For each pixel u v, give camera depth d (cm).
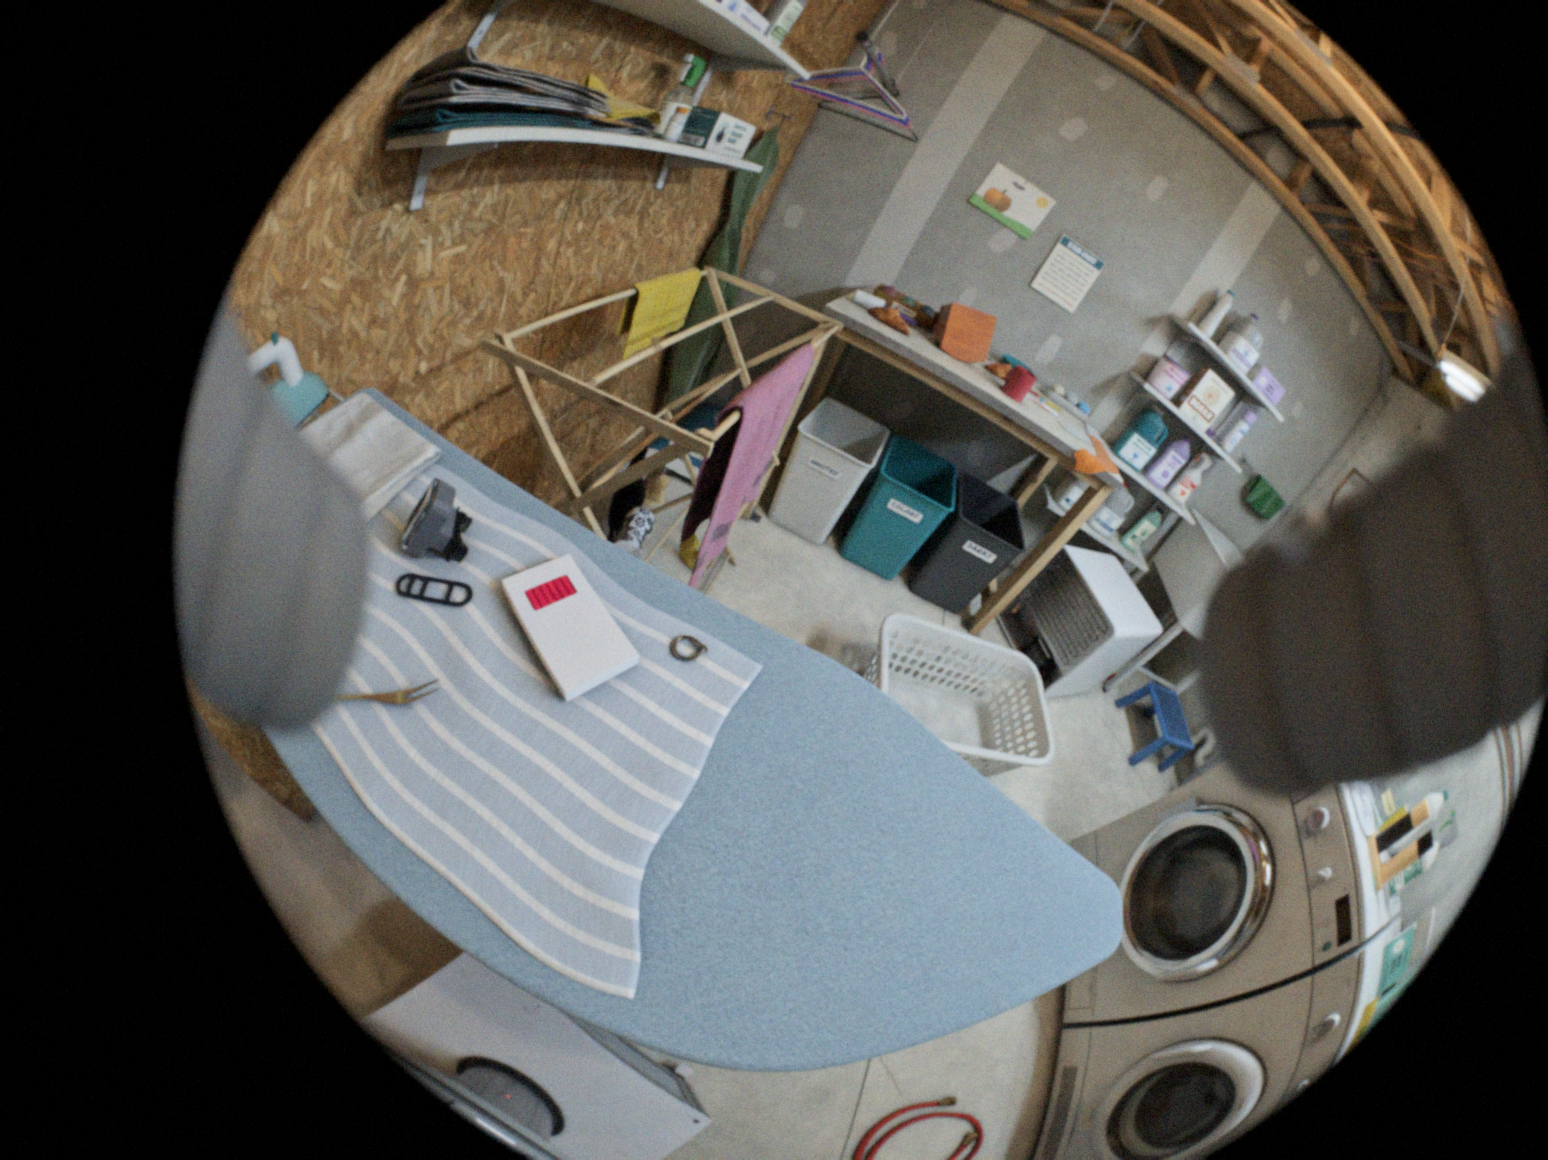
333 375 36.3
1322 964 43.7
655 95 65.6
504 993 34.2
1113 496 195.1
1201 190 120.1
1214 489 196.9
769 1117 48.3
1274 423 168.2
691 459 180.8
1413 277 74.5
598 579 38.6
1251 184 108.6
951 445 216.6
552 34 28.7
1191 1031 50.2
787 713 38.8
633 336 86.8
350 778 15.7
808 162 149.9
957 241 161.7
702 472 70.5
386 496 30.0
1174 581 195.8
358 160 15.5
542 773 25.6
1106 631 164.1
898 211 158.2
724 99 87.0
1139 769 183.7
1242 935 58.8
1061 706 191.1
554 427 117.1
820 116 136.3
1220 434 180.5
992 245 159.7
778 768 34.9
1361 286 101.4
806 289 184.8
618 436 161.8
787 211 164.4
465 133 23.3
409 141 19.9
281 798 27.9
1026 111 121.3
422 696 22.4
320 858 33.8
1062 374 185.5
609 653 33.1
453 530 30.5
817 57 102.6
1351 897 39.5
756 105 101.4
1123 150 121.0
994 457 215.6
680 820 28.4
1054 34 93.6
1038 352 182.3
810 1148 42.4
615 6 31.6
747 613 154.1
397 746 19.9
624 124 65.7
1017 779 153.2
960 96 122.6
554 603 33.3
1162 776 186.9
